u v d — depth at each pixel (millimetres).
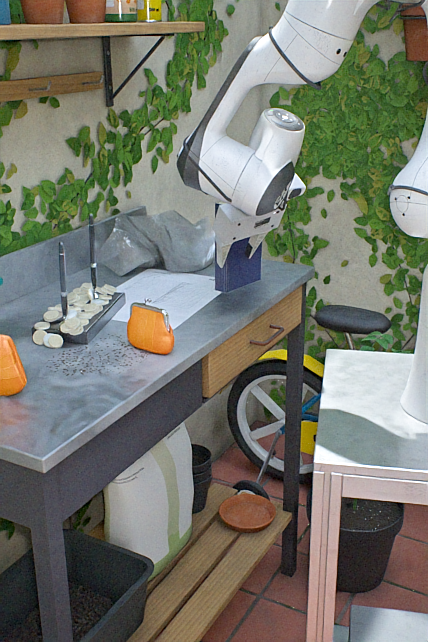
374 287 2353
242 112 2247
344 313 2065
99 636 1401
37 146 1518
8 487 1039
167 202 1973
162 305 1472
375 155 2212
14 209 1488
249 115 2289
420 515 2209
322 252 2399
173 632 1539
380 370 1317
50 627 1090
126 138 1764
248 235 1440
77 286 1582
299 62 1115
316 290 2453
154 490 1607
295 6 1095
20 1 1312
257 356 1526
